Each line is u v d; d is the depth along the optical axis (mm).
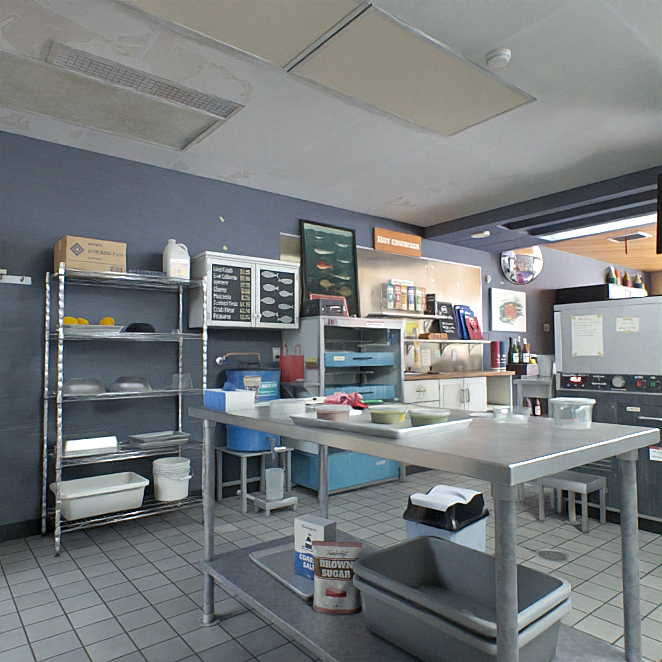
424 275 5424
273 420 1635
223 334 3933
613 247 7180
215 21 2063
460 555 1679
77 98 2673
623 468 1399
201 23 2075
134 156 3478
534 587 1482
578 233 5358
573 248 7166
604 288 6602
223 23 2076
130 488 3071
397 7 2003
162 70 2434
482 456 1037
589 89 2634
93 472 3316
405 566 1695
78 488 3171
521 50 2292
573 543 2912
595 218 4835
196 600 2261
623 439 1262
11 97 2659
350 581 1654
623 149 3411
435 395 4774
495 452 1078
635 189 3842
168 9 1990
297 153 3444
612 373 3237
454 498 2248
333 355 3954
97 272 3004
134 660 1817
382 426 1457
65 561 2701
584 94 2684
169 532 3136
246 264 3722
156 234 3635
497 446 1149
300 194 4320
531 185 4127
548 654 1367
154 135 3126
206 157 3503
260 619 2094
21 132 3096
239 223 4057
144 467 3521
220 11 2004
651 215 4820
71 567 2624
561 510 3440
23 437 3079
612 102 2772
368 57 2319
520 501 3721
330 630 1547
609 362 3253
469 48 2275
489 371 5607
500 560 1018
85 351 3313
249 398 1975
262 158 3527
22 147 3133
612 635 1959
